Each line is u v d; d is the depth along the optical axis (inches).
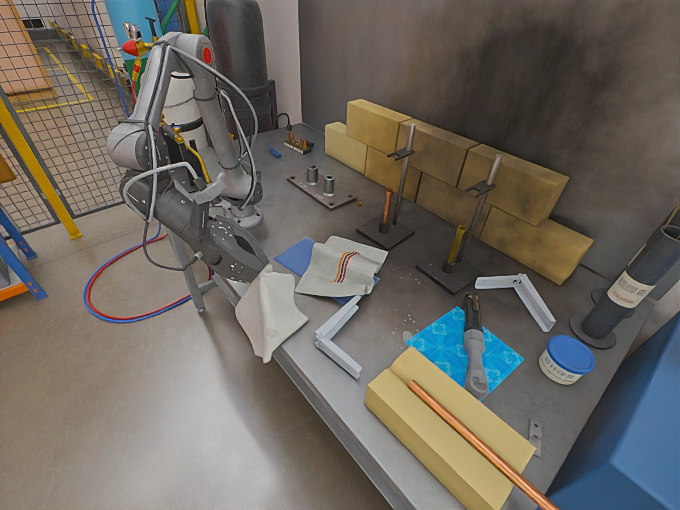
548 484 19.69
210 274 69.56
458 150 34.75
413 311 29.30
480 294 31.08
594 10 26.15
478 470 17.89
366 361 25.48
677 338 25.07
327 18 47.47
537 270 33.37
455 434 19.25
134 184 21.82
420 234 37.72
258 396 55.15
